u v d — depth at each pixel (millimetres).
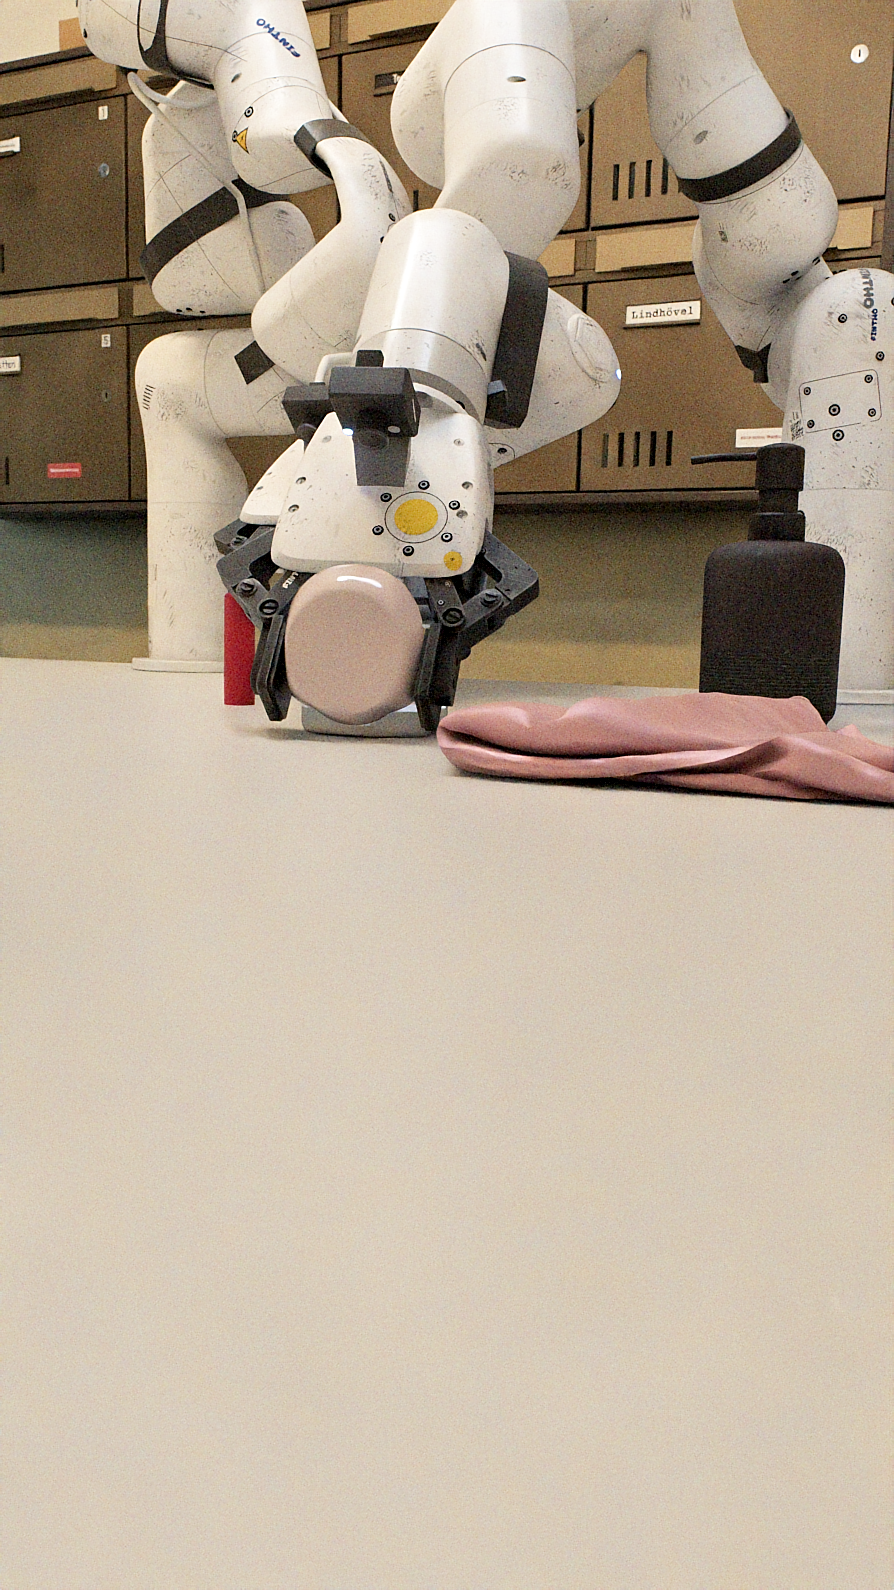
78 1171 133
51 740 567
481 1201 129
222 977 206
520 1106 154
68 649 2394
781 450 719
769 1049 177
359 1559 80
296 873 289
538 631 1999
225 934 233
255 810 380
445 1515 84
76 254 2101
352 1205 127
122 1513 83
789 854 328
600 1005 195
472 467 636
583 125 1728
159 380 1199
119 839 327
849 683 973
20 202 2136
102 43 1067
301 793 418
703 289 1067
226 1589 77
